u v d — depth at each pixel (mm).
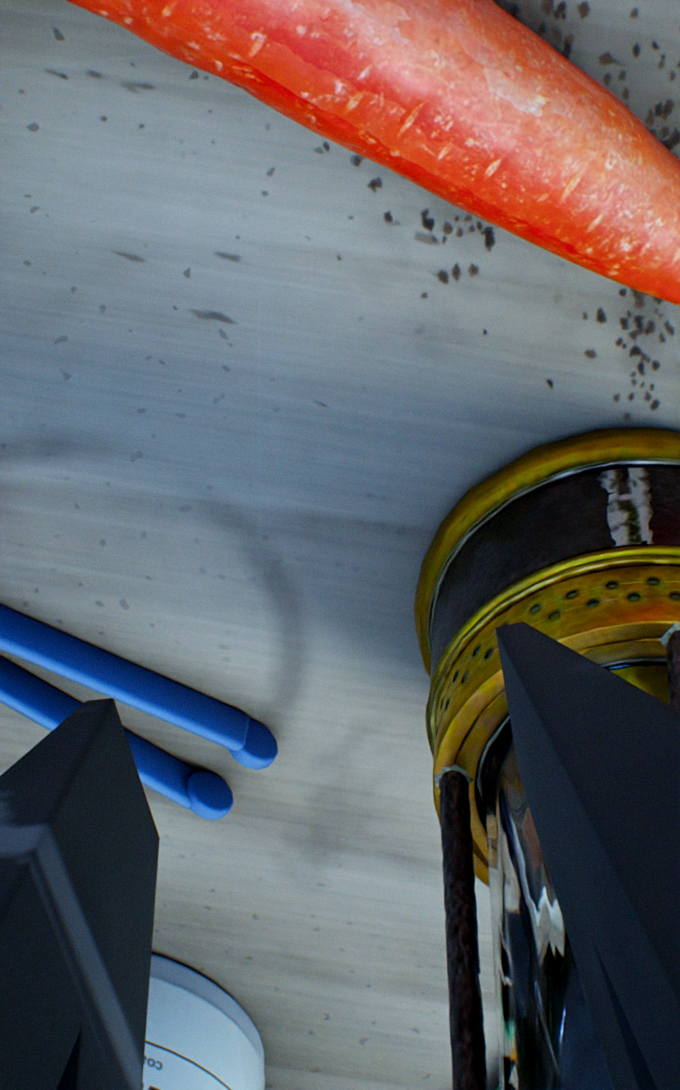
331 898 404
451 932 271
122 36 282
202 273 307
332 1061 442
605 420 319
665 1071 63
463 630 304
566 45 275
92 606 356
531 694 80
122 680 358
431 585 334
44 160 297
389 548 341
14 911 72
